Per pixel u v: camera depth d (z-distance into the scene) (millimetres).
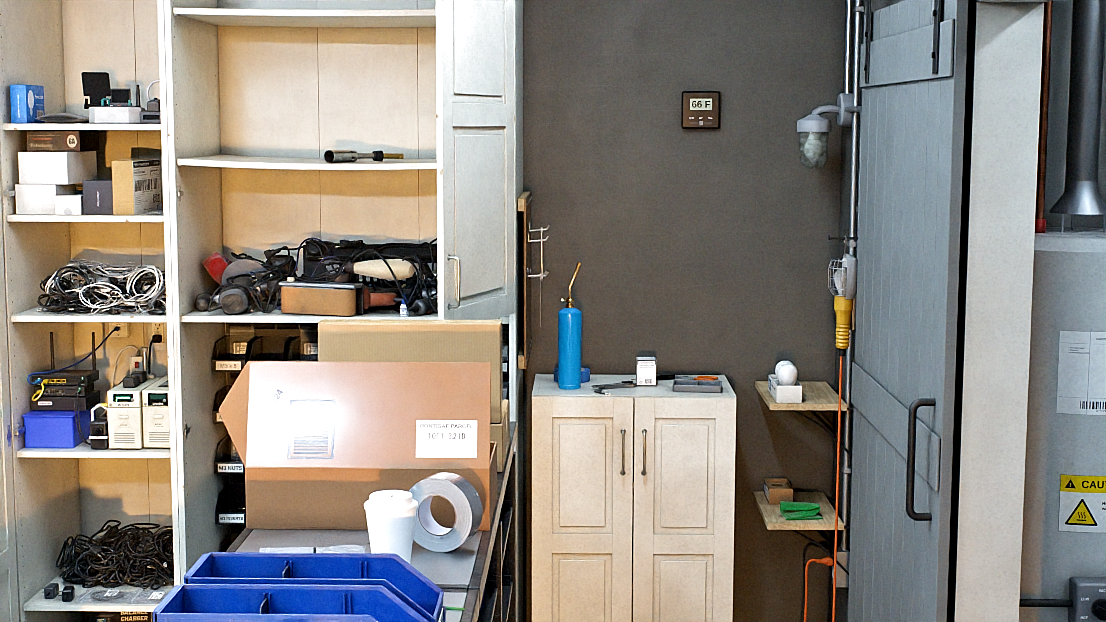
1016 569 3406
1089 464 3704
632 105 4964
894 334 3846
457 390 3098
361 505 3083
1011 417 3364
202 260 4754
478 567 2831
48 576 4841
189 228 4595
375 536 2752
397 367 3108
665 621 4734
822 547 4730
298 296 4527
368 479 3076
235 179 4996
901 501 3752
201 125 4734
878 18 4074
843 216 4917
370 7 4919
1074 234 3774
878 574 4039
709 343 5055
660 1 4921
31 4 4669
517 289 4590
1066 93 4105
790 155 4974
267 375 3110
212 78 4871
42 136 4574
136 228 5022
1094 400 3683
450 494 2910
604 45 4942
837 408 4644
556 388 4790
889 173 3918
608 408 4653
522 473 5039
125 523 5146
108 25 4942
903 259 3742
